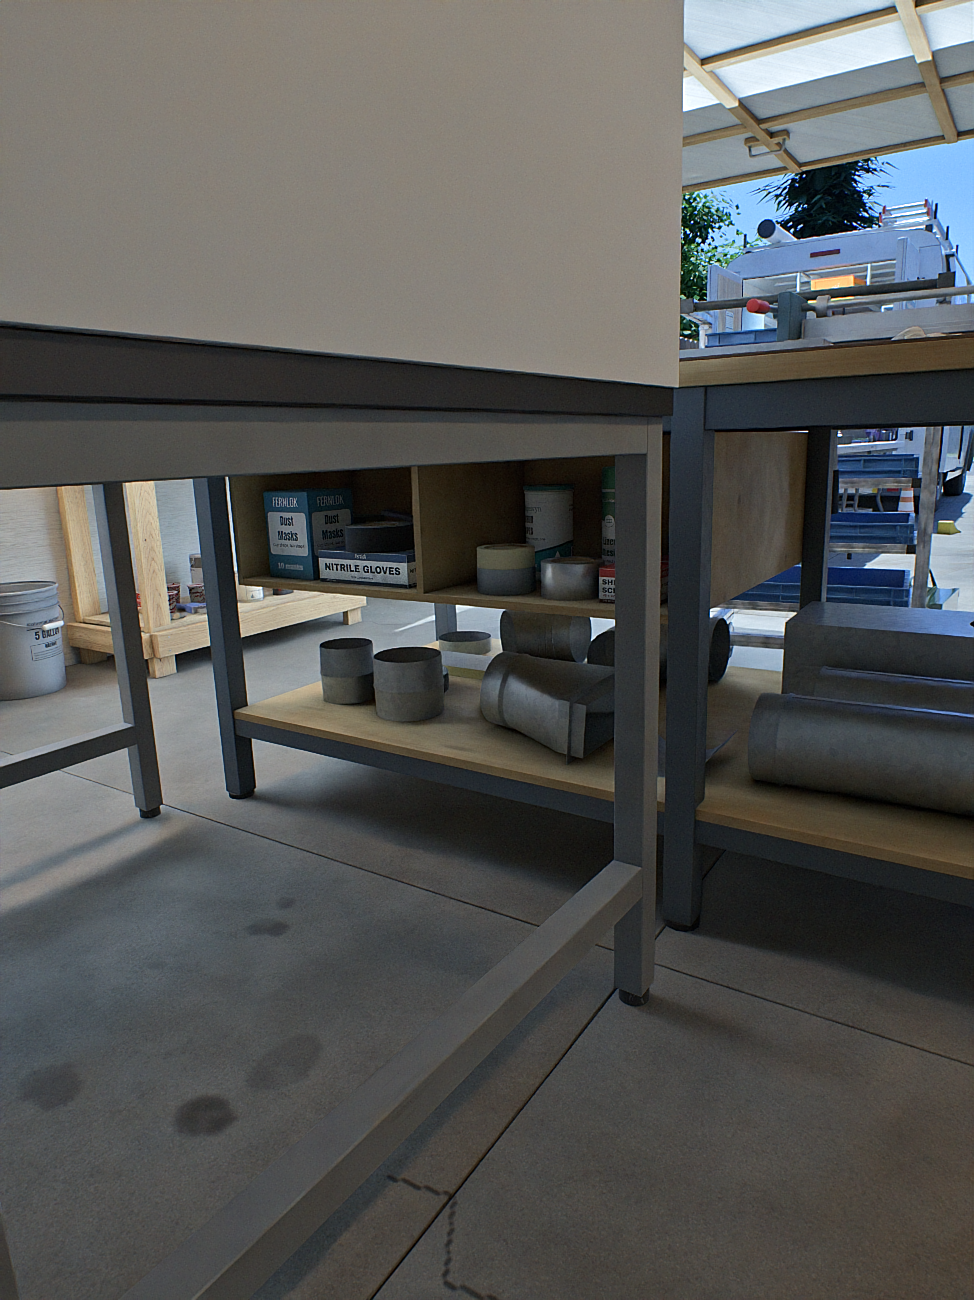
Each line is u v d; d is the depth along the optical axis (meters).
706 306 2.386
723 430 2.006
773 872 1.554
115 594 1.754
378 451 0.632
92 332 0.433
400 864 1.629
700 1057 1.092
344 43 0.543
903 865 1.166
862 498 10.836
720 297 7.463
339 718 1.830
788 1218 0.860
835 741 1.300
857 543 2.410
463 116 0.647
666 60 0.915
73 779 2.115
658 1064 1.082
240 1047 1.137
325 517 1.819
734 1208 0.874
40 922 1.461
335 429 0.594
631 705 1.097
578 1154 0.948
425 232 0.626
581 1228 0.857
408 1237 0.853
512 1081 1.061
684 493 1.223
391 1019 1.185
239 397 0.513
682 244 27.845
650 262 0.933
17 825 1.856
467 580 1.718
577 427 0.871
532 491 1.673
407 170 0.603
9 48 0.382
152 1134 0.994
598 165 0.820
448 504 1.638
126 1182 0.928
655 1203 0.883
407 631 3.724
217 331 0.489
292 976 1.289
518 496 1.852
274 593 3.631
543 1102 1.025
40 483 0.431
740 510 1.533
